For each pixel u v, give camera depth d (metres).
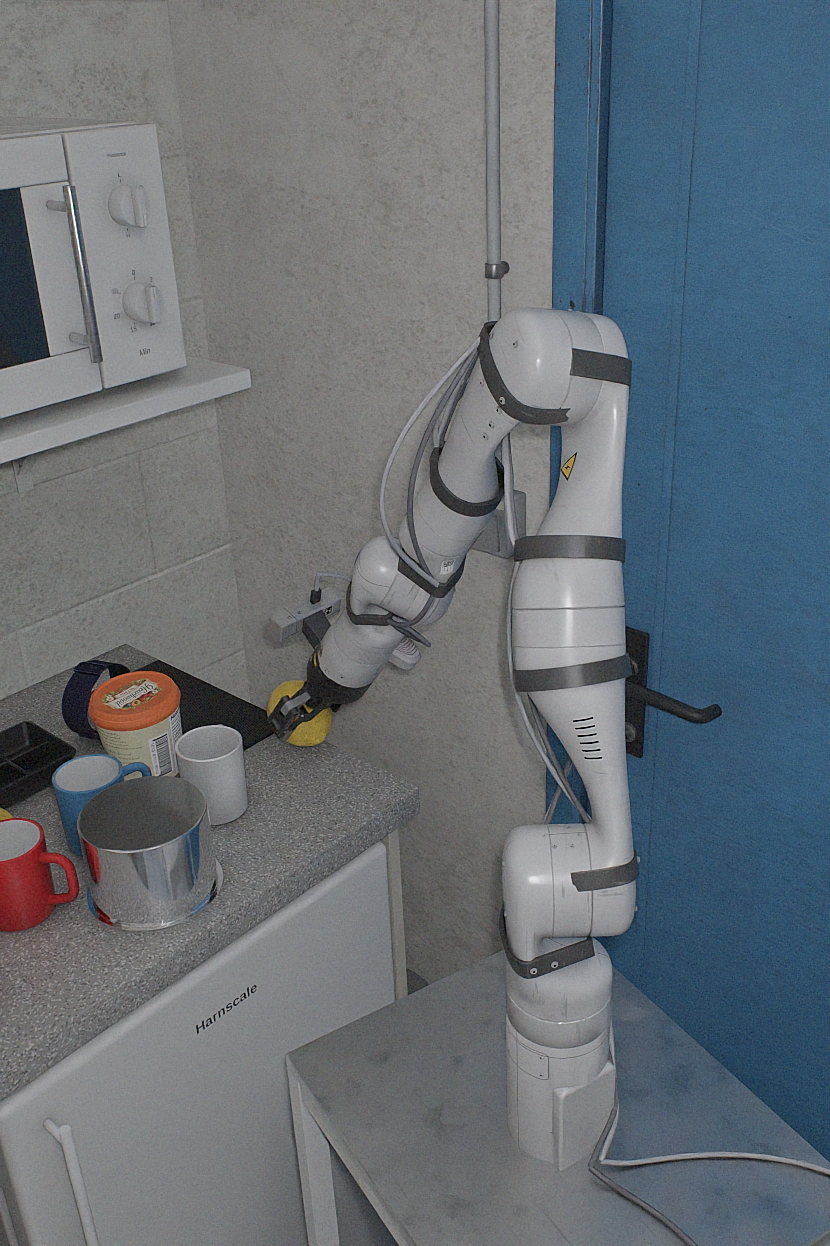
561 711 0.951
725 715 1.416
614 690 0.952
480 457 1.003
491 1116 1.127
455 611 1.670
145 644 1.906
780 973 1.506
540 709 0.975
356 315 1.590
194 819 1.278
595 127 1.238
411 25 1.361
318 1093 1.160
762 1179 1.055
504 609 1.603
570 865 0.948
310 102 1.507
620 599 0.958
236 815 1.441
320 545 1.821
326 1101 1.151
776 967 1.507
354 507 1.735
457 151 1.382
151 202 1.250
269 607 1.973
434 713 1.783
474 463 1.012
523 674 0.961
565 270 1.326
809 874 1.418
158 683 1.517
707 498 1.323
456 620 1.675
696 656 1.413
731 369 1.246
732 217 1.185
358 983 1.536
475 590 1.627
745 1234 1.009
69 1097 1.210
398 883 1.589
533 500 1.497
